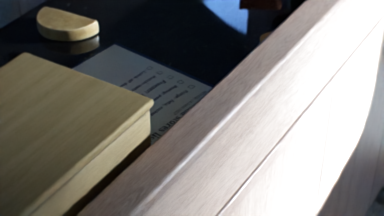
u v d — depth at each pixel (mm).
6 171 865
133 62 1381
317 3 1318
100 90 1006
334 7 1311
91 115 959
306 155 1481
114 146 939
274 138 1273
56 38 1446
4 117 953
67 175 865
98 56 1398
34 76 1034
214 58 1404
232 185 1166
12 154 891
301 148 1435
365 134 1906
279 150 1305
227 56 1410
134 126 968
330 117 1551
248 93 1083
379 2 1618
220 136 1061
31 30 1488
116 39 1460
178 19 1528
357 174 1975
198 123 1021
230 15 1544
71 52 1418
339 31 1416
